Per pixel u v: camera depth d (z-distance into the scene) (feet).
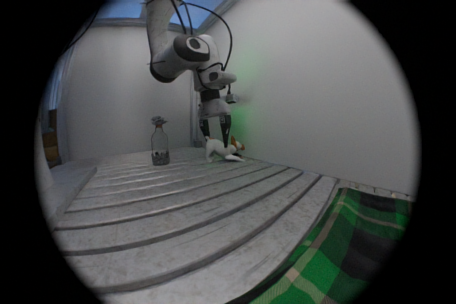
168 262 0.240
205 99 1.137
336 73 0.624
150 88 1.819
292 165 1.047
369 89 0.462
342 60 0.554
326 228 0.262
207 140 1.297
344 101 0.633
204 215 0.461
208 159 1.280
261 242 0.323
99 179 0.680
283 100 1.032
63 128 0.923
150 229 0.350
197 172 0.962
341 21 0.412
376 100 0.440
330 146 0.771
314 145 0.873
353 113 0.598
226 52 1.518
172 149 2.091
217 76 0.951
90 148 1.344
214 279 0.208
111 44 1.155
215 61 1.051
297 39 0.770
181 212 0.470
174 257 0.259
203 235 0.356
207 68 1.017
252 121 1.354
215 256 0.295
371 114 0.492
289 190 0.645
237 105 1.503
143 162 1.219
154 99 1.903
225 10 1.333
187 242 0.320
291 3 0.642
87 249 0.177
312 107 0.840
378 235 0.175
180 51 0.759
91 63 1.044
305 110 0.891
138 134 1.840
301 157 0.973
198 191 0.659
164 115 2.063
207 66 1.016
